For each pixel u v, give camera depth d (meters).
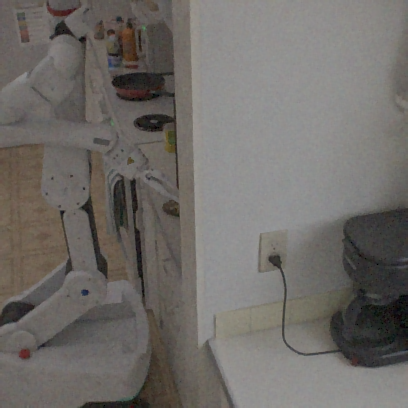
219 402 1.745
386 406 1.417
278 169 1.407
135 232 2.824
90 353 2.316
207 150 1.335
